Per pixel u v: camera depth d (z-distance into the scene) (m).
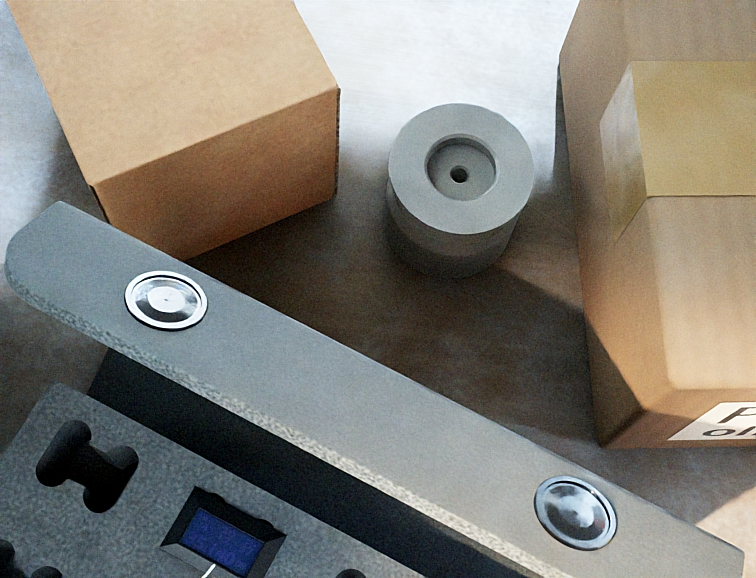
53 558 0.325
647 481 0.387
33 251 0.269
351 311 0.404
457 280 0.411
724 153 0.332
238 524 0.328
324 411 0.257
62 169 0.419
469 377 0.398
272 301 0.404
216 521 0.328
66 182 0.417
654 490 0.386
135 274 0.273
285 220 0.416
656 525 0.260
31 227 0.274
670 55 0.343
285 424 0.251
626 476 0.388
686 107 0.337
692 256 0.320
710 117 0.336
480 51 0.446
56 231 0.276
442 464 0.255
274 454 0.371
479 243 0.386
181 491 0.334
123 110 0.335
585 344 0.404
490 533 0.244
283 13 0.350
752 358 0.310
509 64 0.444
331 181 0.405
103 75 0.339
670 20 0.348
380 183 0.423
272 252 0.411
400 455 0.253
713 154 0.332
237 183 0.370
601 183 0.379
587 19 0.396
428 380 0.397
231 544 0.326
